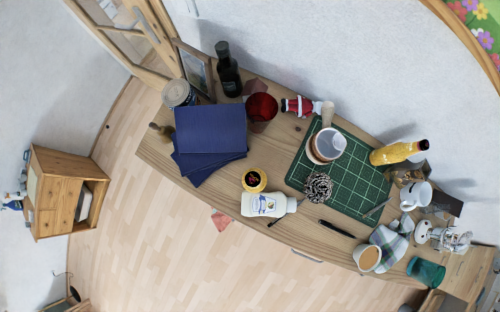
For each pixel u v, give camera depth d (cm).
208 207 132.4
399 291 115.9
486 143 18.8
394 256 43.7
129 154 138.7
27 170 55.3
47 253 80.6
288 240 47.6
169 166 50.8
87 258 118.6
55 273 87.7
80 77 91.1
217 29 41.9
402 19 16.5
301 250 47.1
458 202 38.0
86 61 89.2
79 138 115.6
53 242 92.6
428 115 29.3
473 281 43.9
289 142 52.2
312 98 54.0
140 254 123.9
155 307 114.2
